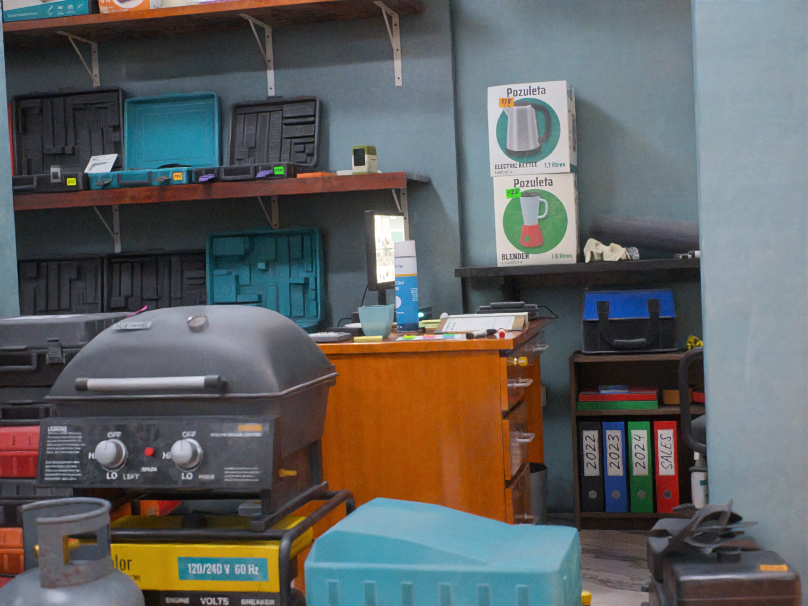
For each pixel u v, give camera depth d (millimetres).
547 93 4081
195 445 2525
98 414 2649
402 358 3219
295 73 4494
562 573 2198
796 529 2690
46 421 2642
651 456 4147
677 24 4239
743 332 2691
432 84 4382
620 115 4299
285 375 2607
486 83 4399
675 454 4054
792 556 2695
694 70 2774
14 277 3343
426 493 3225
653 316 4080
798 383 2670
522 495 3379
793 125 2644
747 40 2656
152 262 4633
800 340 2665
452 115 4373
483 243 4434
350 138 4461
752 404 2696
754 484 2705
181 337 2630
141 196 4229
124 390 2623
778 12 2638
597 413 4105
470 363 3179
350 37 4440
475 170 4426
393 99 4417
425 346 3191
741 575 2399
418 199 4417
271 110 4471
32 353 2936
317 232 4410
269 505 2581
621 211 4317
